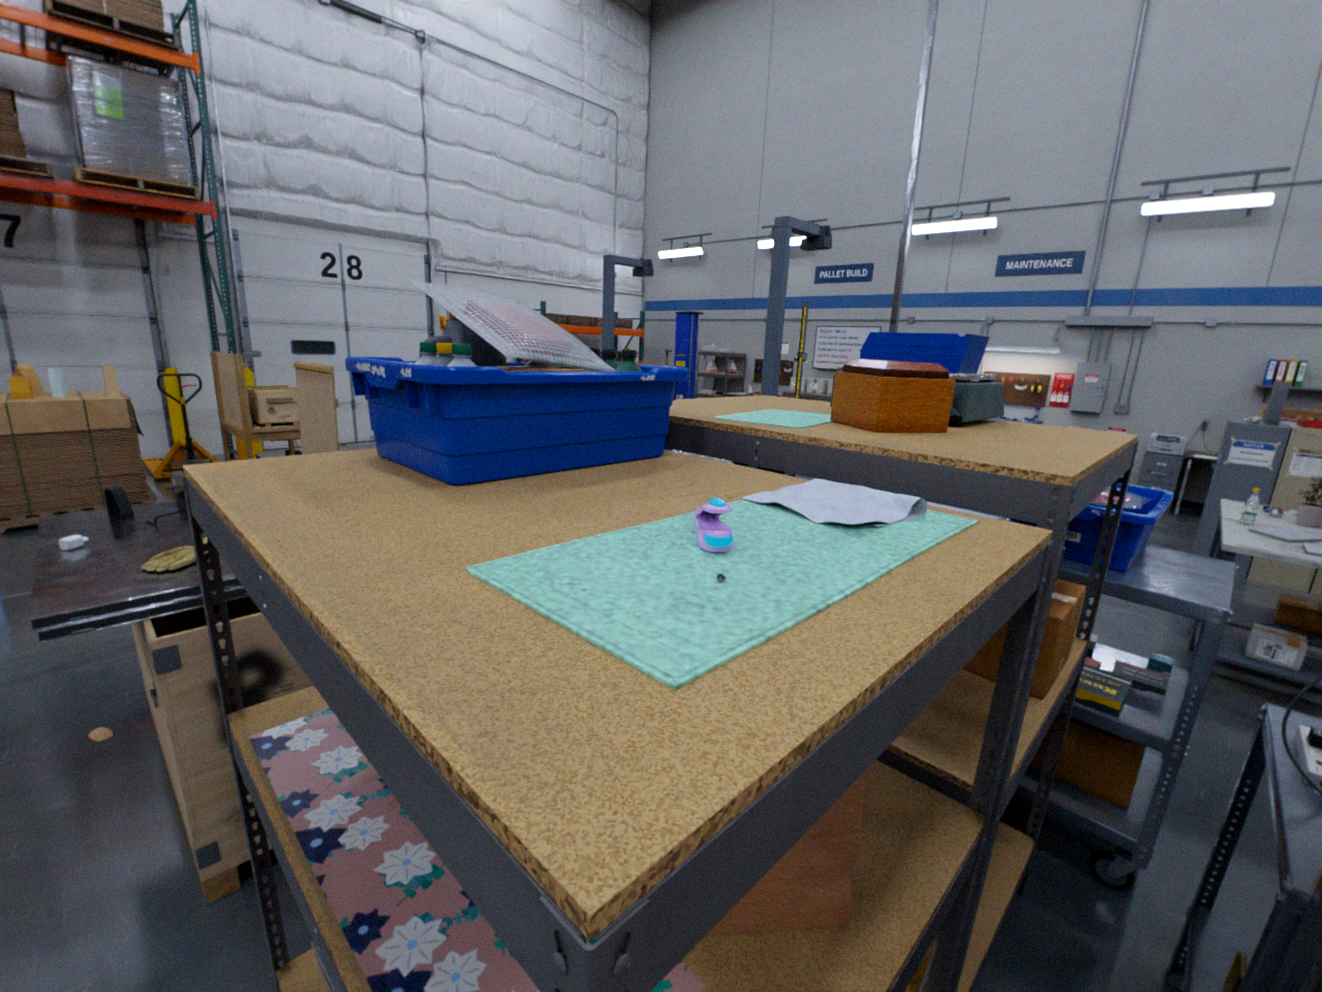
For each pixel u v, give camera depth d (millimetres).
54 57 5993
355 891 829
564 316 10990
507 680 433
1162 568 1918
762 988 726
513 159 10469
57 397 5053
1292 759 1103
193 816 1669
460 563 656
